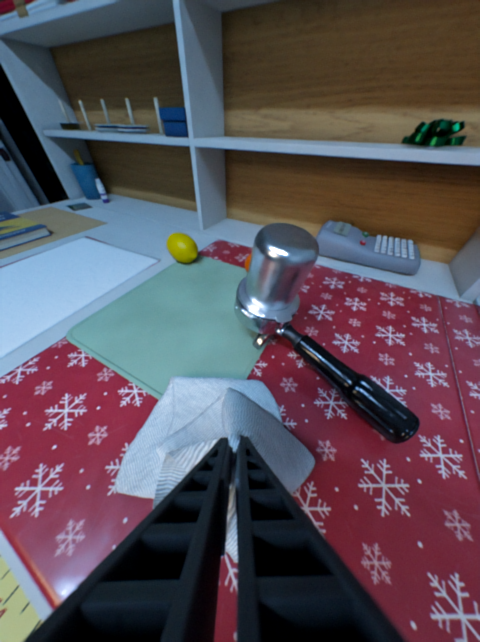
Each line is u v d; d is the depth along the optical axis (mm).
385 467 175
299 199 494
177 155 580
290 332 223
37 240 493
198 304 326
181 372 237
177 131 435
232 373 237
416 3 281
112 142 662
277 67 381
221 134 481
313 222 510
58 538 144
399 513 154
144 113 555
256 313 203
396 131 357
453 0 268
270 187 510
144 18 402
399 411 174
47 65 587
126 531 146
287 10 337
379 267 404
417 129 306
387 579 132
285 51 365
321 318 307
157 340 271
